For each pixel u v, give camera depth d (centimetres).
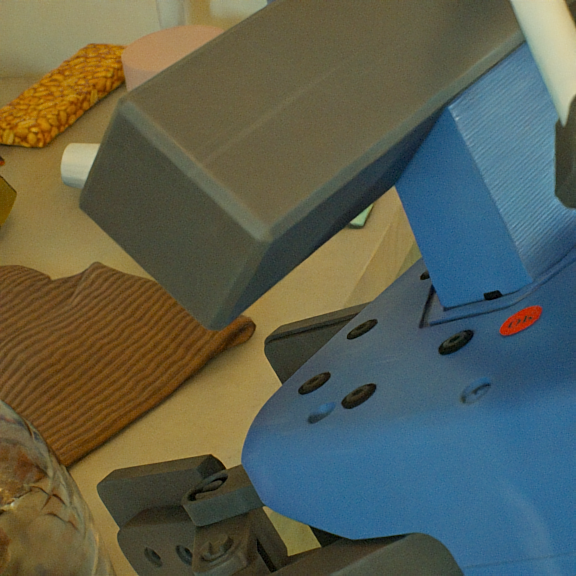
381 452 22.8
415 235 25.2
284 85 21.6
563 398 20.5
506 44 24.0
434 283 25.6
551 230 24.7
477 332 23.7
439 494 22.3
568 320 22.1
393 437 22.6
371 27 23.0
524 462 21.0
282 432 24.8
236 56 21.6
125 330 64.4
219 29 82.1
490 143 23.8
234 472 28.6
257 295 22.1
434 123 23.4
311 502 24.3
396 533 23.3
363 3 23.3
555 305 22.8
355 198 22.7
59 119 85.2
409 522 23.0
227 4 89.3
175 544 30.0
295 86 21.7
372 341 26.2
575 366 20.8
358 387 24.6
